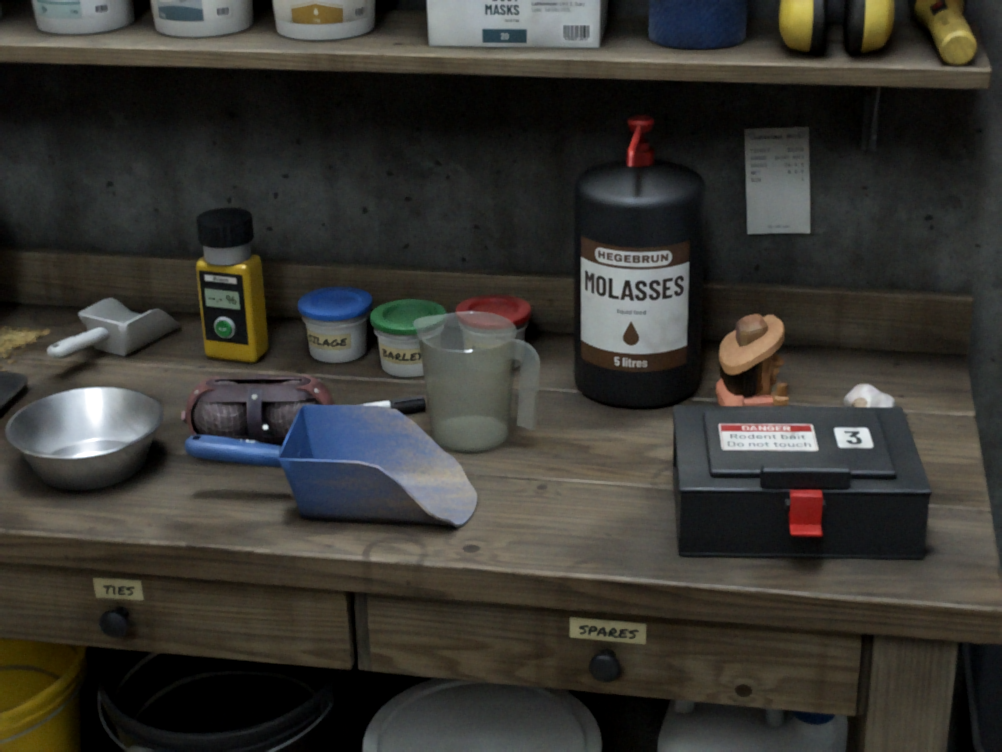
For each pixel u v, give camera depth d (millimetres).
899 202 2118
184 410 2067
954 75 1819
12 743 2198
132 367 2185
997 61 2022
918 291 2154
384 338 2116
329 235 2280
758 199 2146
